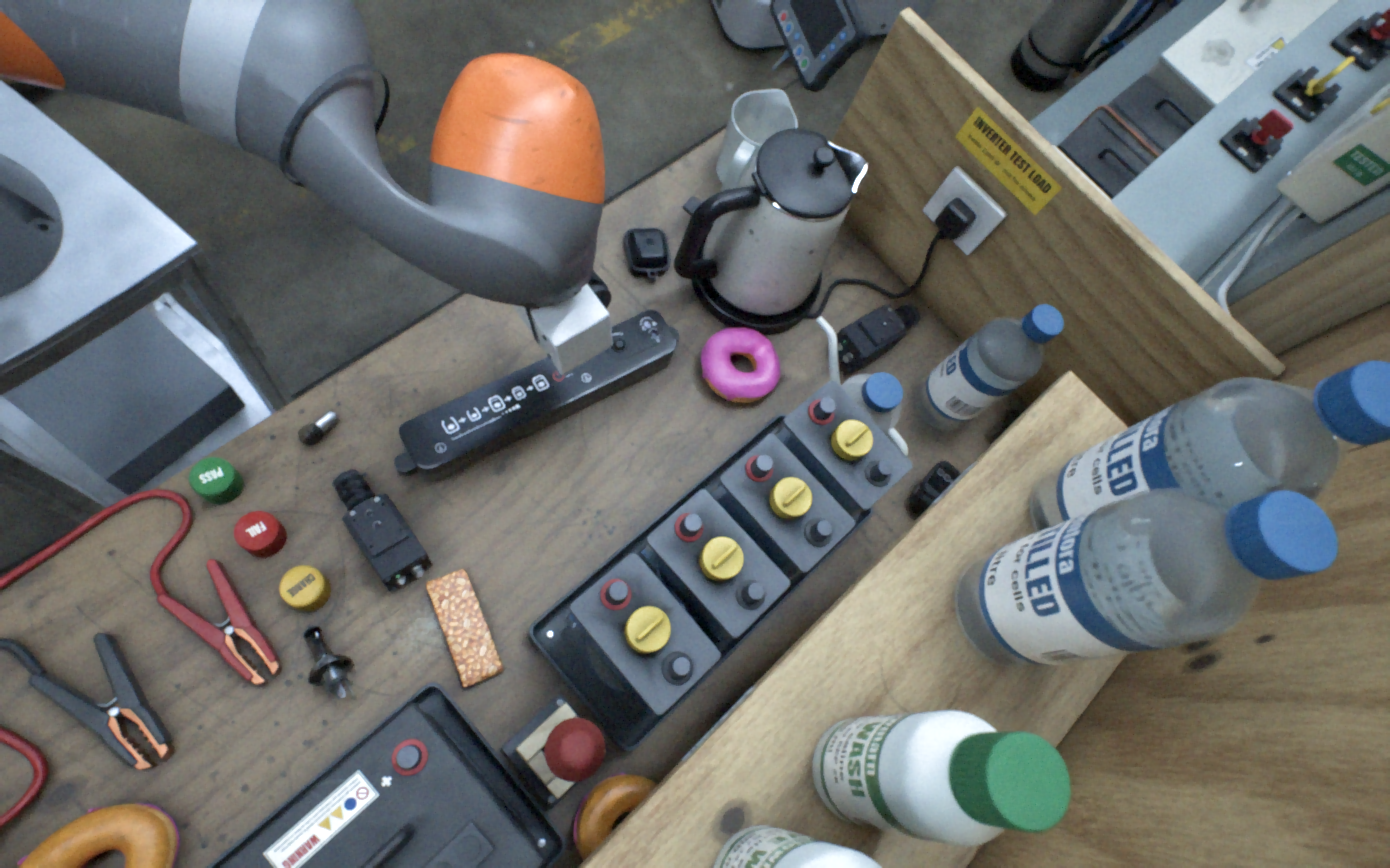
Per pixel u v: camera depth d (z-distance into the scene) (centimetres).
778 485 79.1
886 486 83.4
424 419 90.9
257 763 80.8
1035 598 49.0
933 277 112.3
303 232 195.3
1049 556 48.1
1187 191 118.0
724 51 242.2
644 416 101.8
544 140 57.6
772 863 40.6
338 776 66.4
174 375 153.4
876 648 56.0
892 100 99.7
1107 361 99.8
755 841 45.6
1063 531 48.2
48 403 147.4
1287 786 38.6
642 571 75.1
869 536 102.7
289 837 64.3
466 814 67.4
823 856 37.9
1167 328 91.3
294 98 54.4
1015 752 35.8
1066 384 66.9
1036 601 48.9
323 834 64.8
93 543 84.4
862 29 191.8
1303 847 35.6
